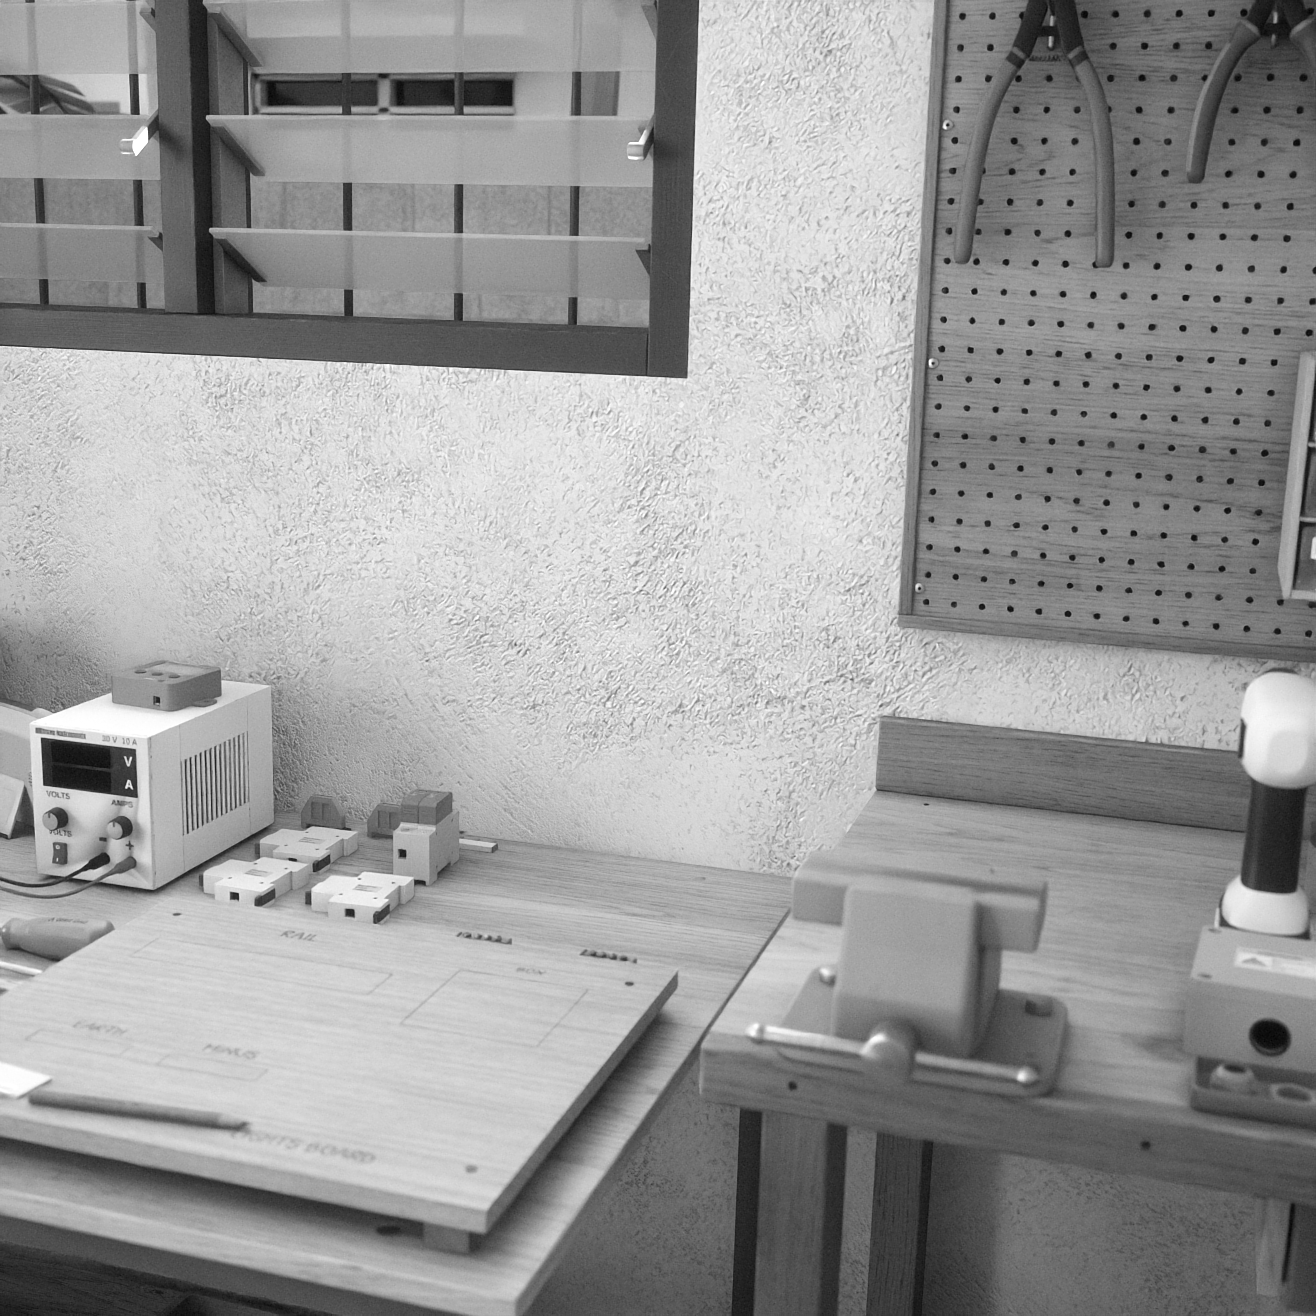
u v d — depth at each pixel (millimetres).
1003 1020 1097
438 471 1717
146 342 1787
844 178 1542
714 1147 1774
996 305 1502
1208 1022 1081
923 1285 1720
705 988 1417
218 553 1810
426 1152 1073
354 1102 1134
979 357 1515
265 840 1691
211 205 1790
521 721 1744
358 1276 1014
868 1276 1664
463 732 1766
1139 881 1401
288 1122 1105
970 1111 1040
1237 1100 1006
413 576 1748
